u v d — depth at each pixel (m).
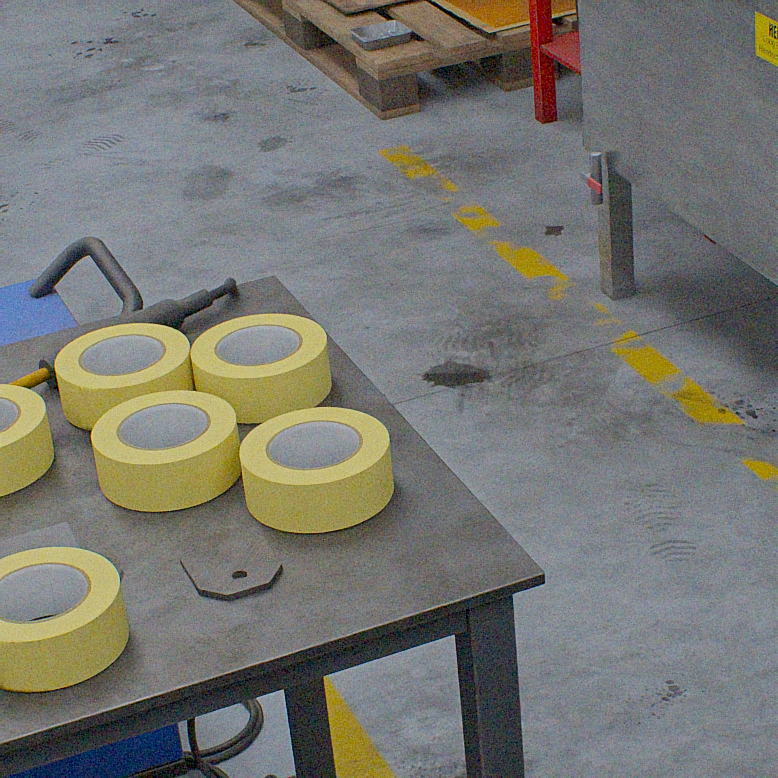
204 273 4.152
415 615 1.577
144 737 2.536
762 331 3.740
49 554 1.601
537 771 2.701
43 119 5.021
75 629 1.508
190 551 1.679
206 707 1.566
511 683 1.675
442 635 1.629
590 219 4.233
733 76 3.181
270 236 4.286
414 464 1.773
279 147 4.724
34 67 5.376
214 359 1.870
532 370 3.679
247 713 2.862
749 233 3.269
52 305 2.506
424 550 1.653
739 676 2.845
